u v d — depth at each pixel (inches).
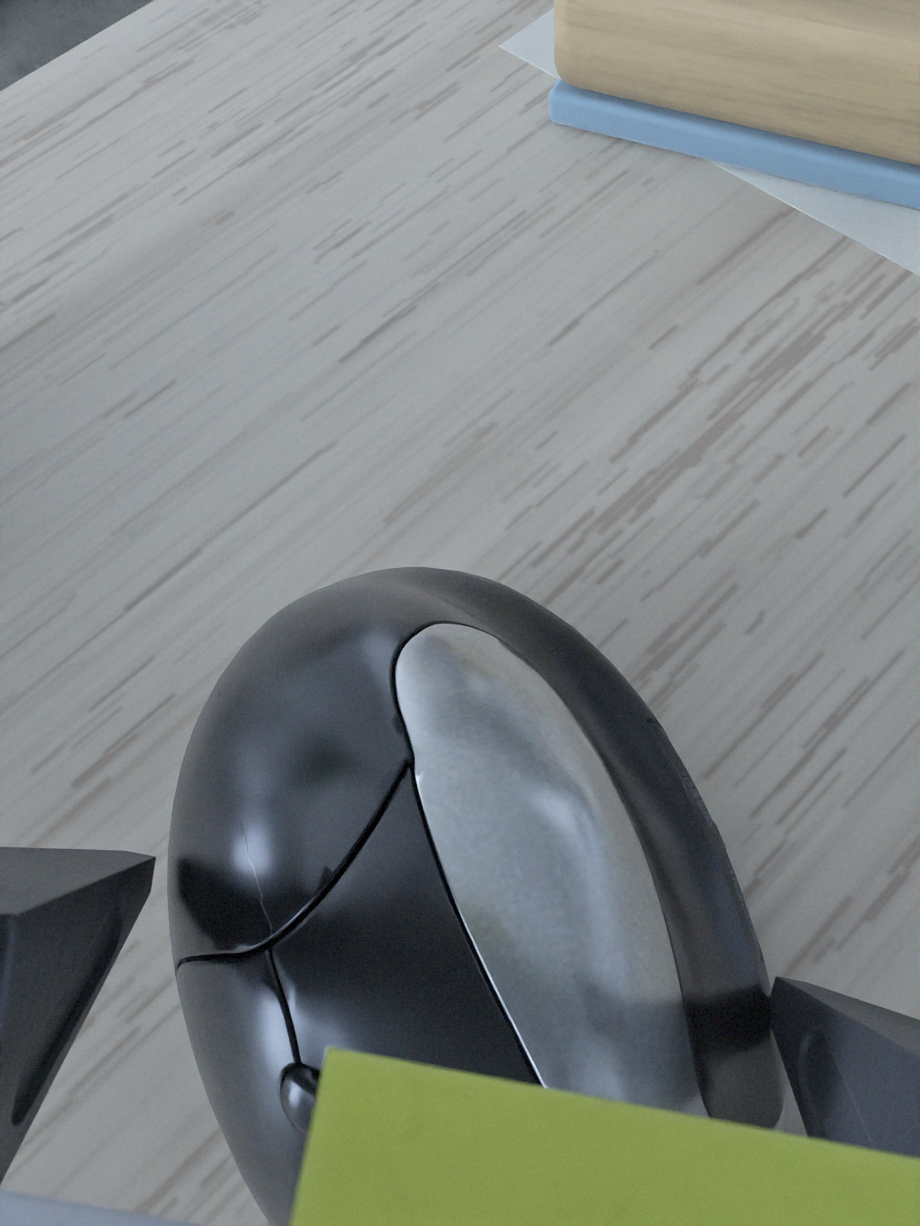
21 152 10.15
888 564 7.22
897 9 7.81
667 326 8.42
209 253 9.26
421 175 9.52
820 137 8.61
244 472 8.06
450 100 10.00
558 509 7.66
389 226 9.24
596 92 9.34
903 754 6.57
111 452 8.26
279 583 7.55
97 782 6.92
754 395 8.01
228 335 8.77
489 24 10.51
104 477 8.15
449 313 8.68
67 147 10.13
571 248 8.92
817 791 6.50
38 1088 3.95
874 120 8.26
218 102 10.27
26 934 3.40
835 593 7.14
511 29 10.45
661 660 7.01
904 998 5.89
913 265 8.50
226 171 9.77
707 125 9.02
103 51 10.83
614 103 9.25
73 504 8.05
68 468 8.22
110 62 10.73
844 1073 4.43
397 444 8.07
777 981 5.30
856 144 8.51
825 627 7.03
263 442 8.19
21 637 7.51
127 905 4.80
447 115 9.89
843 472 7.61
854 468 7.62
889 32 7.77
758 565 7.30
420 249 9.07
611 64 8.89
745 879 6.28
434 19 10.63
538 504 7.69
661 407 8.03
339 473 7.98
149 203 9.64
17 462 8.29
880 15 7.81
